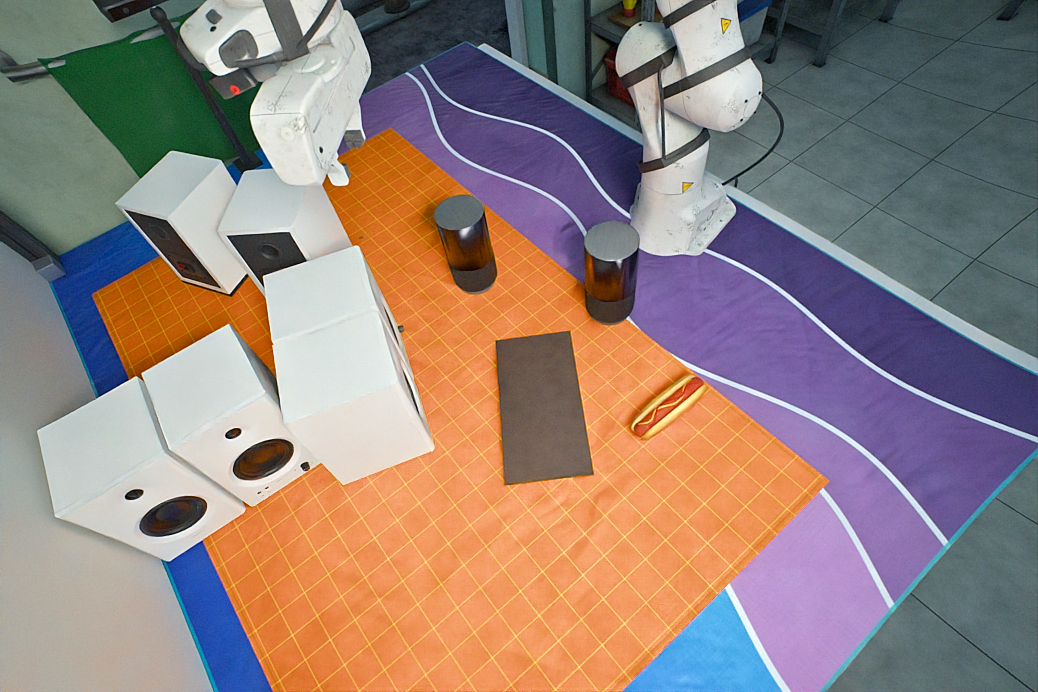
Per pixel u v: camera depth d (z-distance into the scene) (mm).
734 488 873
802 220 2312
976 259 2111
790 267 1098
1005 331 1933
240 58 472
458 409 1004
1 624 583
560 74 2586
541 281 1149
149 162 1679
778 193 2411
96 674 631
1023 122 2473
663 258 1147
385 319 918
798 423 921
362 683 780
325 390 786
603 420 961
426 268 1204
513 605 815
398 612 827
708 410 950
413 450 935
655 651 763
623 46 930
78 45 1511
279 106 491
